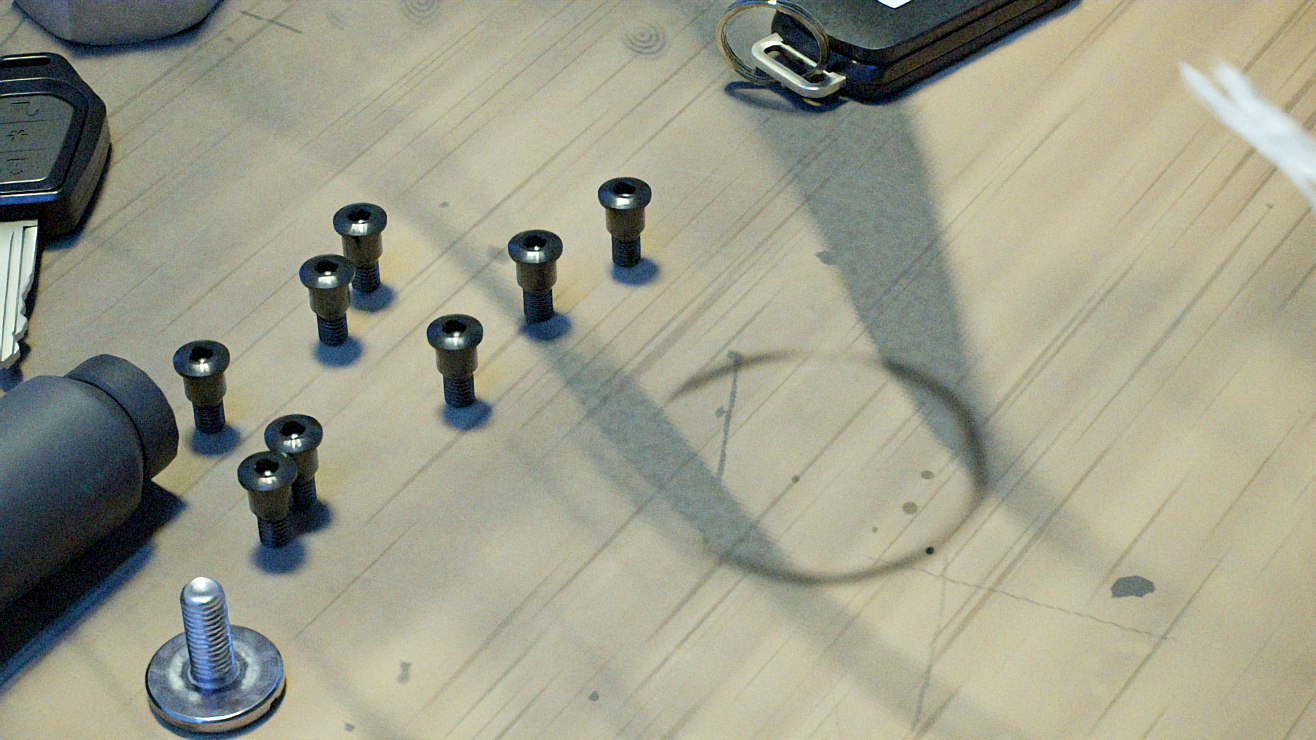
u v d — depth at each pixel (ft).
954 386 2.032
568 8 2.368
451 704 1.827
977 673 1.838
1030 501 1.948
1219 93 2.270
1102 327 2.074
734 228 2.161
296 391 2.040
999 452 1.983
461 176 2.211
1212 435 1.991
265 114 2.272
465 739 1.806
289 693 1.836
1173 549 1.914
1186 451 1.980
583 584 1.901
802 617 1.876
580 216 2.174
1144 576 1.896
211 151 2.240
